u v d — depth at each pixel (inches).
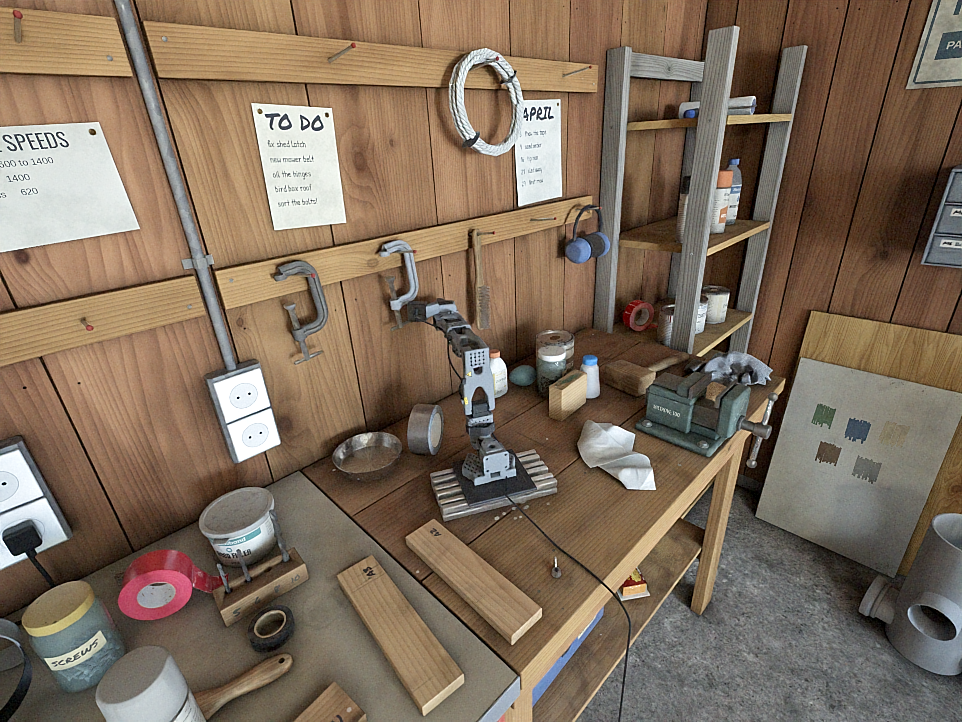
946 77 54.99
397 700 24.06
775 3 63.70
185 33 27.92
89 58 25.40
